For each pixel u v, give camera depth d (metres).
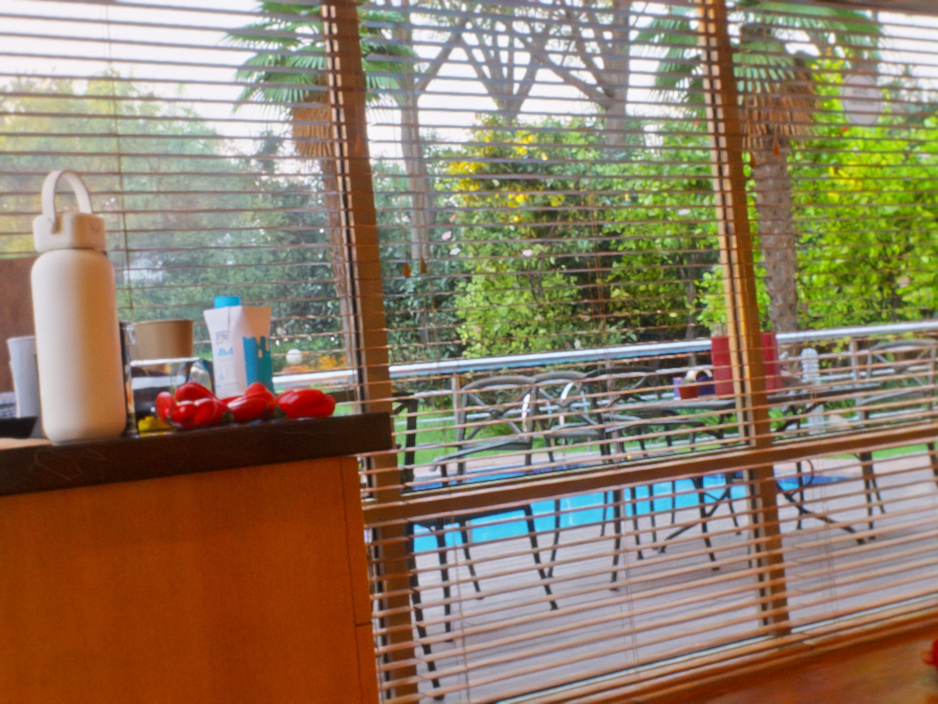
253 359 1.327
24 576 0.989
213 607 1.065
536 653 2.899
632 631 3.045
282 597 1.097
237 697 1.069
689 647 3.150
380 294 2.890
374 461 2.850
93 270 1.054
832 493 7.073
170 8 2.598
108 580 1.022
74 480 0.988
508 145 3.010
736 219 3.318
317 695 1.106
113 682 1.017
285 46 14.097
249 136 2.637
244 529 1.084
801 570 4.678
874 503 3.532
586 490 3.142
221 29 2.645
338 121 2.745
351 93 2.893
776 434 3.342
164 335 1.652
